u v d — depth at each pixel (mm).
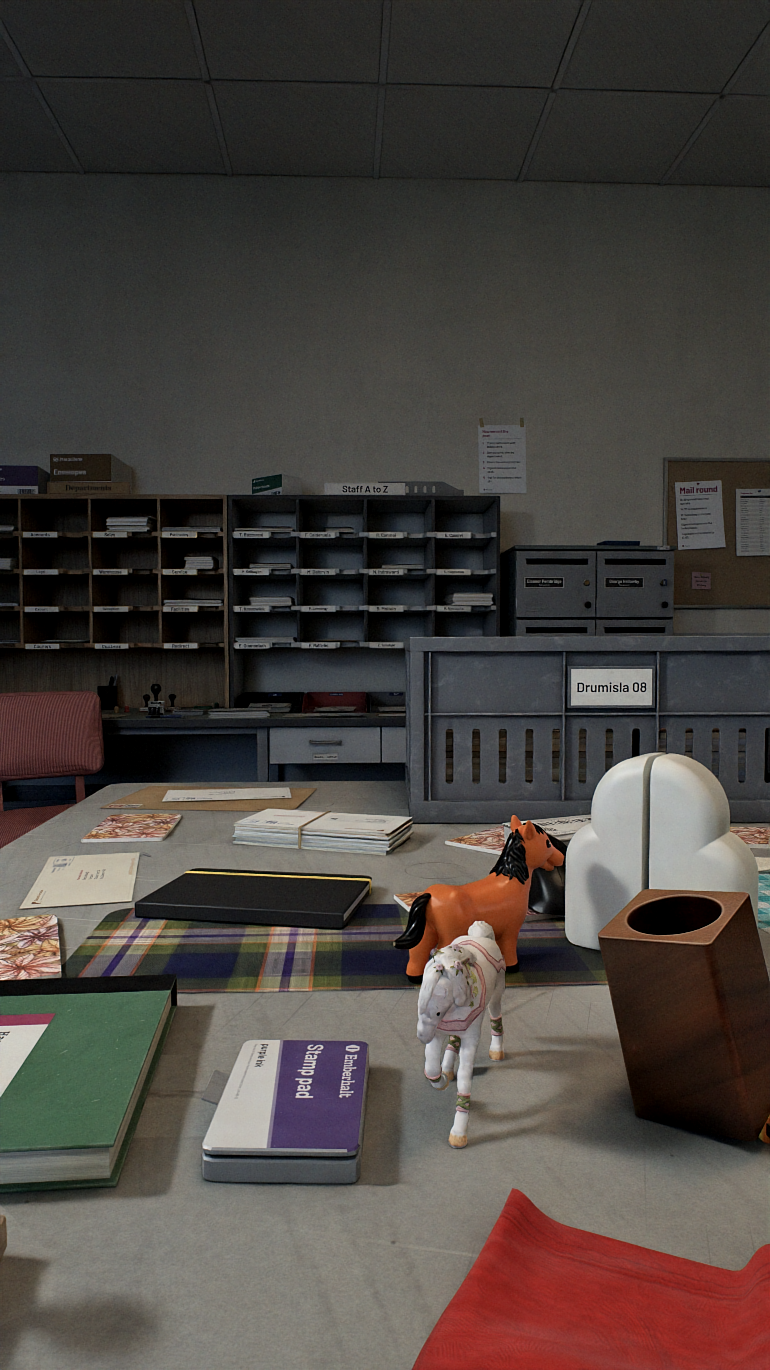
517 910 693
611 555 3411
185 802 1467
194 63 2951
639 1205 410
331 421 3740
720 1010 440
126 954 744
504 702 1293
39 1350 325
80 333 3675
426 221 3717
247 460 3732
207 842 1175
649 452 3807
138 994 600
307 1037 589
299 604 3417
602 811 742
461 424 3765
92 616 3384
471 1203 412
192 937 787
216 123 3293
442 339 3744
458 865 1049
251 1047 536
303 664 3761
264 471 3738
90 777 3768
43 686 3716
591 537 3814
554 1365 302
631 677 1281
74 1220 400
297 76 3023
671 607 3431
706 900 492
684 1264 368
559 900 829
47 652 3710
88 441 3699
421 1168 440
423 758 1289
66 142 3410
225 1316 342
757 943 480
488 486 3773
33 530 3486
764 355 3809
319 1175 427
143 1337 331
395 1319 340
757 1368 303
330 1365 318
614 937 471
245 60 2937
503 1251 365
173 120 3278
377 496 3406
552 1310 342
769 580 3844
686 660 1288
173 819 1304
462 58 2931
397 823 1159
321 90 3102
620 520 3816
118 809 1414
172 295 3685
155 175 3658
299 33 2808
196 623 3732
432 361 3747
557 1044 577
